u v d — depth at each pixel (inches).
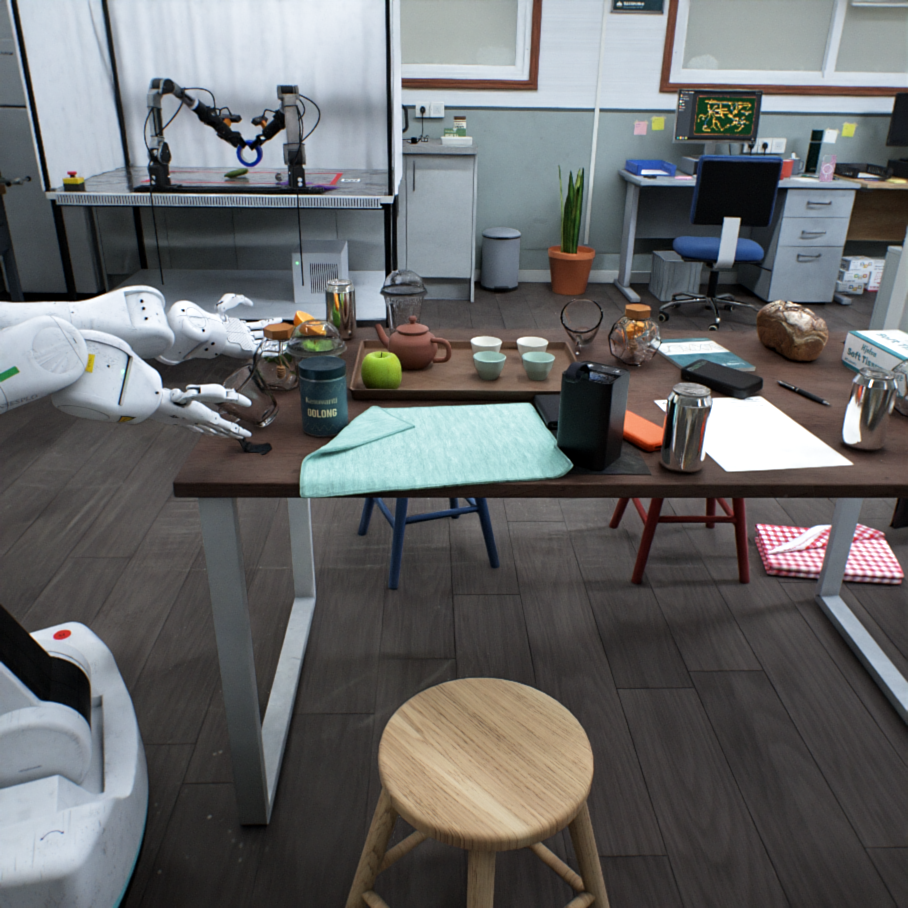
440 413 55.93
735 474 48.53
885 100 204.27
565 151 207.09
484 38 196.78
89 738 46.40
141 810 48.59
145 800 49.88
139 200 139.49
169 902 54.43
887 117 205.95
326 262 158.10
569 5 193.43
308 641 79.62
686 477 48.05
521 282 219.54
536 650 78.95
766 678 75.81
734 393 59.94
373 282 178.23
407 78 198.55
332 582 88.90
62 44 146.79
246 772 57.51
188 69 171.52
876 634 82.14
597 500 107.15
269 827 59.96
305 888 55.53
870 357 63.90
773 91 201.96
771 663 77.78
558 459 48.62
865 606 86.49
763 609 85.69
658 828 60.45
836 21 197.10
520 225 214.45
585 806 44.80
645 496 47.57
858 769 65.96
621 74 200.01
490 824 39.30
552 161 208.00
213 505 48.54
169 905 54.23
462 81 199.01
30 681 44.89
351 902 48.96
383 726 69.43
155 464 114.71
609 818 61.19
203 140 177.14
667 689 74.22
